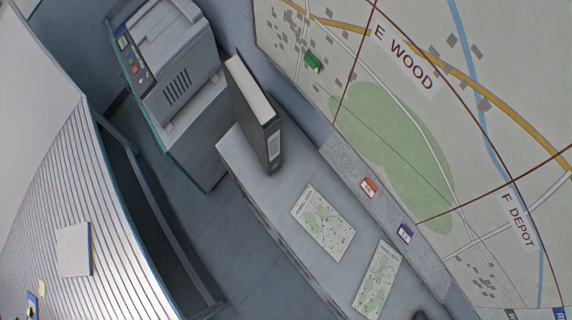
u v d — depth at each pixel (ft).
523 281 1.037
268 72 2.914
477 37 0.745
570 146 0.467
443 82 1.054
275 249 5.120
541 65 0.500
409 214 2.062
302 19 1.713
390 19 1.115
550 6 0.346
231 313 4.682
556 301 0.718
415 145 1.520
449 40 0.887
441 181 1.467
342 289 2.564
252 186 2.863
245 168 2.921
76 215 2.713
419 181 1.688
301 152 3.007
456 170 1.286
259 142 2.354
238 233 5.180
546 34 0.418
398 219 2.152
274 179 2.898
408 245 2.083
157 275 2.684
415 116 1.376
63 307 2.268
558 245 0.658
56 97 2.724
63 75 2.640
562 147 0.517
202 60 3.094
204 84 3.473
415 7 0.944
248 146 3.002
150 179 5.415
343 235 2.721
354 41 1.443
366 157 2.160
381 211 2.170
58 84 2.654
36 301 2.119
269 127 1.942
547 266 0.776
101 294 2.440
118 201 2.839
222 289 4.818
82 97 3.263
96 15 3.780
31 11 2.110
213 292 4.786
